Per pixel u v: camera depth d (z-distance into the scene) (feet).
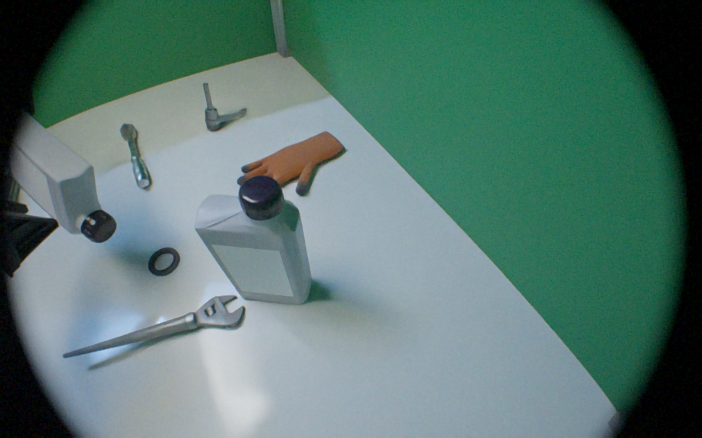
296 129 2.422
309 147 2.183
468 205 1.709
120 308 1.511
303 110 2.583
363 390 1.316
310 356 1.402
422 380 1.341
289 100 2.676
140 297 1.553
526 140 1.214
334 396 1.300
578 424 1.193
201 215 1.053
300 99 2.687
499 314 1.527
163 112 2.586
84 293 1.551
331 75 2.567
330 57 2.446
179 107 2.628
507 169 1.366
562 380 1.320
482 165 1.495
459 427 1.221
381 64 1.886
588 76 0.886
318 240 1.789
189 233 1.808
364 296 1.583
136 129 2.443
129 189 2.024
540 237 1.342
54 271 1.623
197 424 1.211
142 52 2.587
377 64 1.923
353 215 1.905
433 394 1.305
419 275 1.660
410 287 1.617
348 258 1.718
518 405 1.265
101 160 2.212
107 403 1.227
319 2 2.216
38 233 1.011
